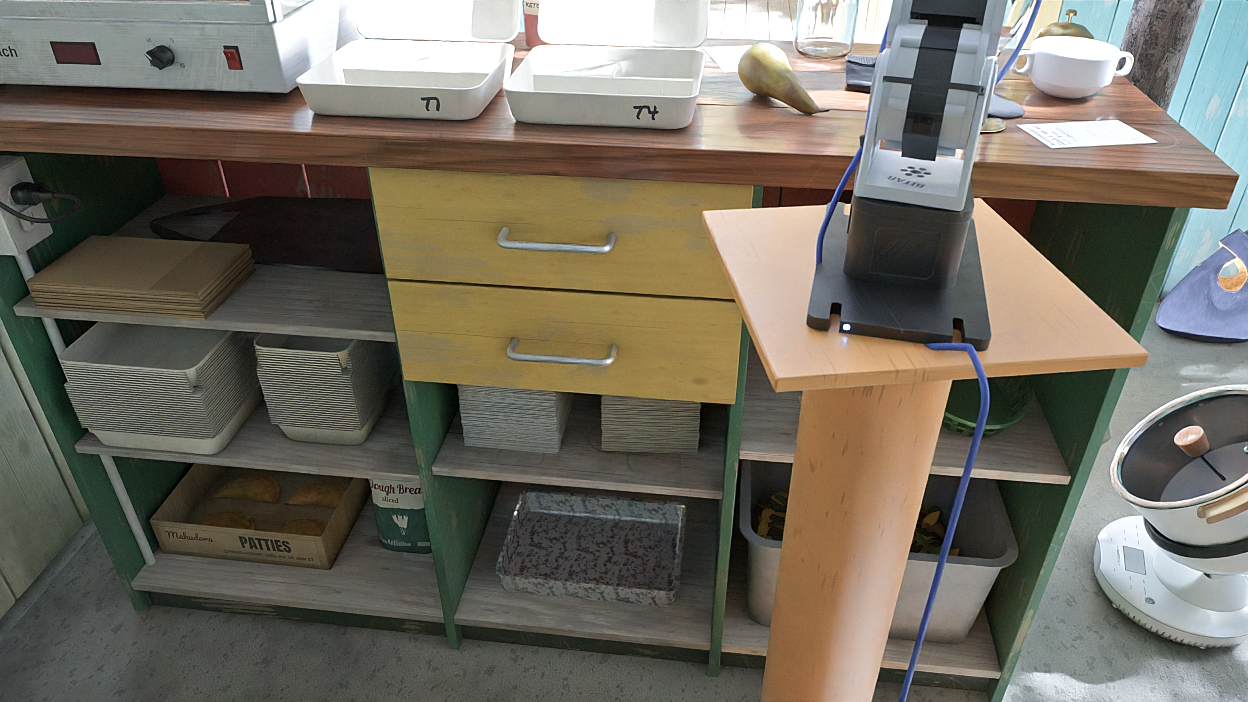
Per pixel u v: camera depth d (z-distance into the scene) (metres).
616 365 1.158
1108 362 0.615
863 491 0.765
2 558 1.587
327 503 1.732
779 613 0.920
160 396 1.326
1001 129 1.008
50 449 1.689
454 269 1.107
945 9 0.629
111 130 1.036
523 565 1.612
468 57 1.179
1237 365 2.312
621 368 1.160
